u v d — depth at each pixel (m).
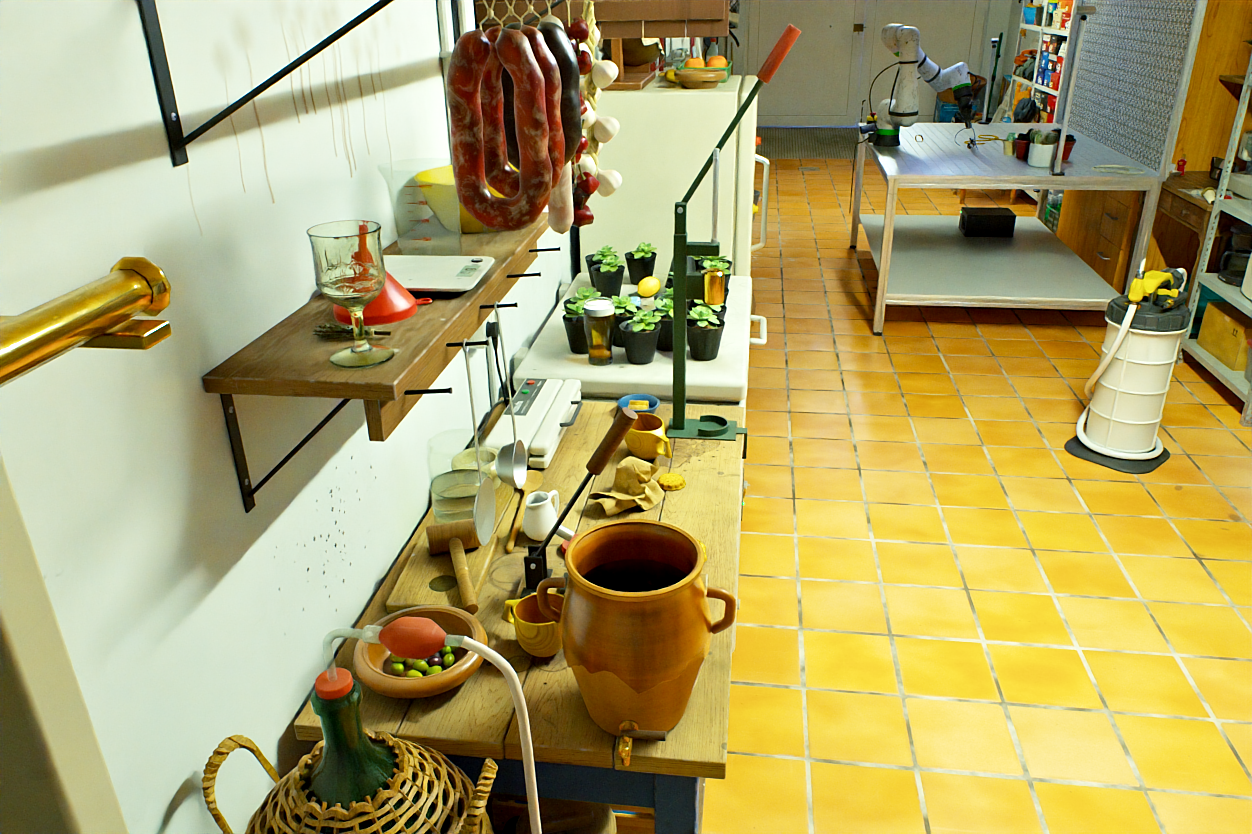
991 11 10.191
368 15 0.929
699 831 1.937
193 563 1.083
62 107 0.850
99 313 0.225
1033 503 3.410
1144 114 4.791
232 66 1.120
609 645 1.163
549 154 1.117
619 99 2.950
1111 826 2.112
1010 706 2.465
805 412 4.166
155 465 1.006
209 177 1.083
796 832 2.113
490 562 1.638
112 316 0.229
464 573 1.536
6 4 0.783
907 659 2.642
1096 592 2.912
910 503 3.426
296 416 1.316
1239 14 4.786
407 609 1.449
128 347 0.235
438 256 1.469
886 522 3.309
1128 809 2.154
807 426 4.032
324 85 1.358
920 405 4.208
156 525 1.012
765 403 4.260
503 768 1.348
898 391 4.355
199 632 1.101
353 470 1.515
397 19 1.618
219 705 1.150
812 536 3.237
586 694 1.243
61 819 0.310
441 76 1.852
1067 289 4.945
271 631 1.271
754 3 10.559
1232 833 2.089
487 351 2.241
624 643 1.157
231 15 1.113
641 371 2.329
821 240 6.901
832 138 10.645
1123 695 2.494
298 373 1.080
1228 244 5.275
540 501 1.717
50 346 0.209
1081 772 2.256
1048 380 4.441
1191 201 4.507
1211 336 4.366
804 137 10.718
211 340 1.100
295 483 1.321
